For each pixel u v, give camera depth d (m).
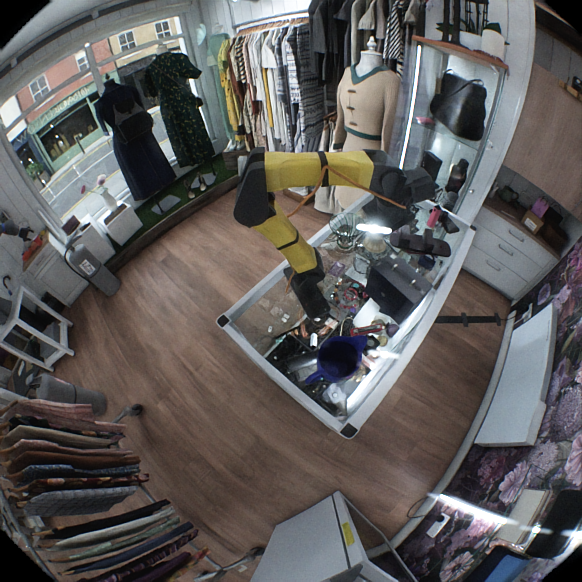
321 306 0.682
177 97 1.516
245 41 1.049
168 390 1.416
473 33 0.347
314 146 1.808
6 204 0.919
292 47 0.979
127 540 0.349
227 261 1.988
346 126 1.028
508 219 1.131
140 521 0.499
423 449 1.103
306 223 2.167
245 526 0.905
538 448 0.456
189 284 1.890
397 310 0.607
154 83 1.334
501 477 0.543
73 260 1.399
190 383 1.444
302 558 0.440
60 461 0.432
